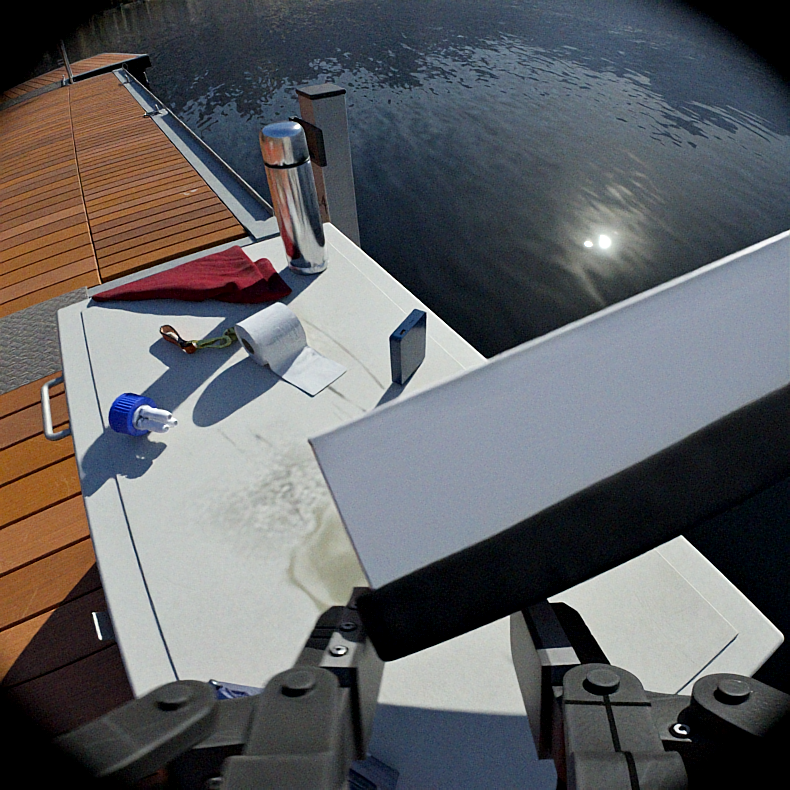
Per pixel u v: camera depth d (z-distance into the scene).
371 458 0.096
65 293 1.691
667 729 0.057
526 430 0.093
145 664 0.364
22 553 0.977
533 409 0.095
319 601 0.401
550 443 0.092
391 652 0.080
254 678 0.357
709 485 0.081
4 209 2.345
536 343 0.100
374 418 0.099
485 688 0.350
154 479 0.490
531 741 0.321
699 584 0.400
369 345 0.629
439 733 0.328
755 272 0.098
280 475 0.492
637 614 0.384
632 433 0.090
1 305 1.667
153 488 0.482
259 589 0.409
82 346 0.649
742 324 0.094
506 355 0.100
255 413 0.551
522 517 0.087
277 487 0.482
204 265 0.768
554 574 0.079
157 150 2.789
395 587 0.083
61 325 0.686
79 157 2.848
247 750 0.053
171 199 2.232
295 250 0.707
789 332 0.092
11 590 0.914
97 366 0.615
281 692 0.066
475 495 0.090
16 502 1.070
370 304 0.692
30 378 1.369
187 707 0.061
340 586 0.410
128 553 0.434
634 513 0.081
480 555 0.082
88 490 0.483
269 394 0.572
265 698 0.064
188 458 0.508
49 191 2.456
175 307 0.700
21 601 0.899
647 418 0.091
